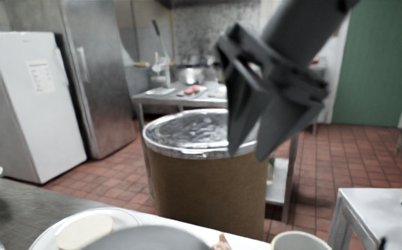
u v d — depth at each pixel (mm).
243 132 235
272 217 1932
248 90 230
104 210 560
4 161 2612
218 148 911
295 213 1958
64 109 2637
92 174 2731
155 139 1025
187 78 2126
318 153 2923
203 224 1026
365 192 630
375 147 2993
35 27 2553
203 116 1279
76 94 2709
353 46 3382
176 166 944
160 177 1030
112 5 2861
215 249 416
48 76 2432
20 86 2208
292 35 212
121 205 2174
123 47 4275
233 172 937
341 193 639
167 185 1014
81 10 2498
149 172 2145
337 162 2695
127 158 3076
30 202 640
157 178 1056
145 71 4051
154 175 1076
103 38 2800
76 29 2472
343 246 684
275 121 270
